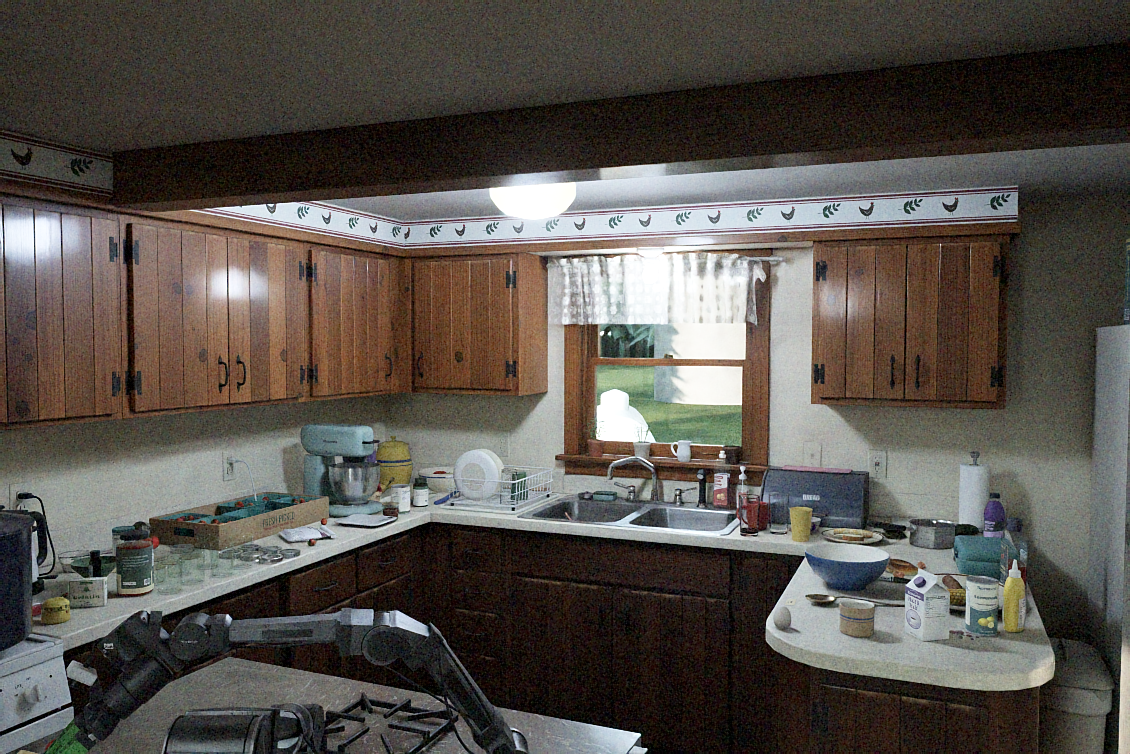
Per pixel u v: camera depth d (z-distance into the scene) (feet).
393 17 4.800
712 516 11.849
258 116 6.926
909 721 6.333
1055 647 9.474
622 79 5.926
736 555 10.363
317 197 7.764
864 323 10.547
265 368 10.331
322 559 9.692
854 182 9.732
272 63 5.601
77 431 9.287
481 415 13.772
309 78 5.920
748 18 4.803
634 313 12.539
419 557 11.798
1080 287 10.612
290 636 4.324
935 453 11.297
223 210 9.617
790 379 11.953
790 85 5.879
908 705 6.331
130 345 8.655
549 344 13.286
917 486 11.394
